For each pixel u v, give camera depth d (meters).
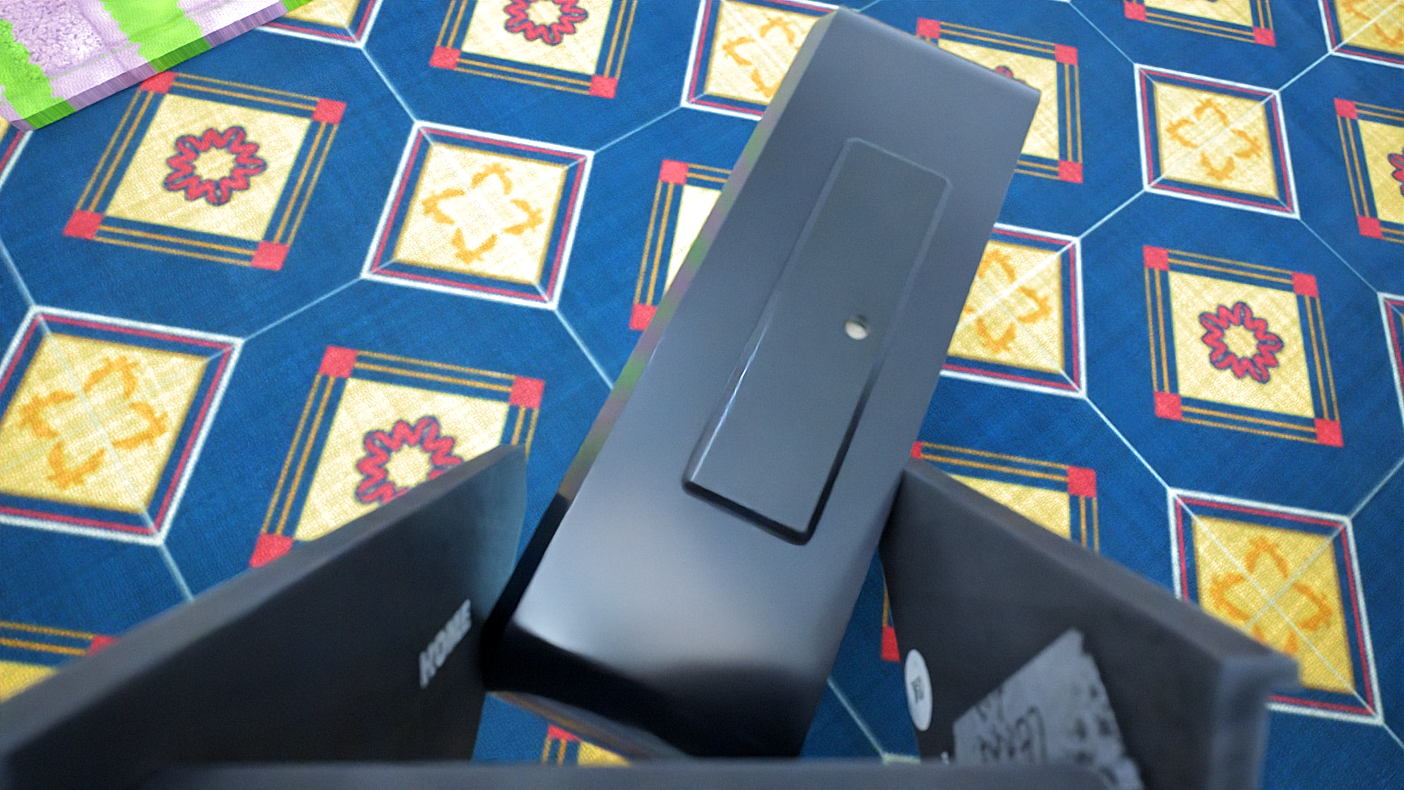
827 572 0.086
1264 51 0.232
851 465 0.091
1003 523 0.063
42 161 0.176
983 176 0.108
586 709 0.080
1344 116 0.226
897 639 0.093
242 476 0.157
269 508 0.155
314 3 0.200
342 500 0.157
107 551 0.149
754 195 0.103
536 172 0.190
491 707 0.147
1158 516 0.175
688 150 0.197
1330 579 0.174
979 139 0.110
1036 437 0.179
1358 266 0.207
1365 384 0.194
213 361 0.164
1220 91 0.224
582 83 0.201
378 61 0.196
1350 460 0.186
